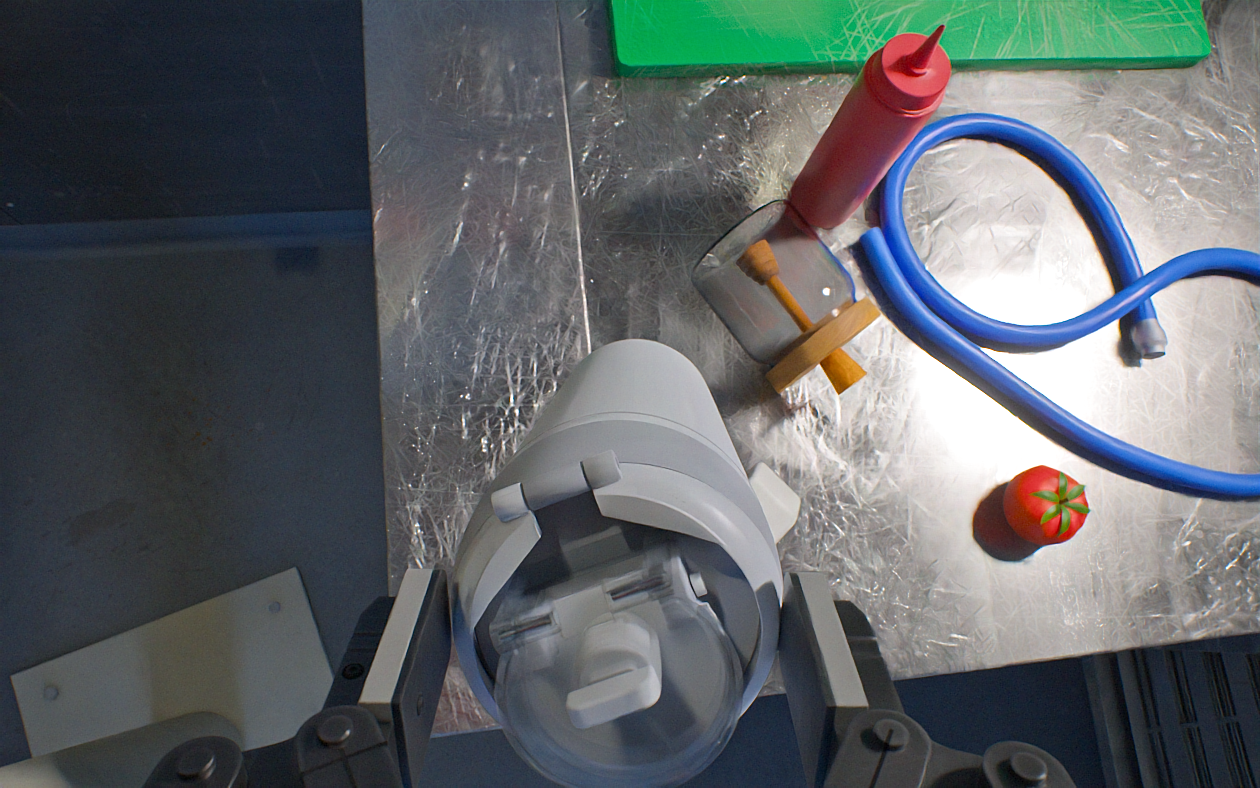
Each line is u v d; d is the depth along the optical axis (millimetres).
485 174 666
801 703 156
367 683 140
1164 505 674
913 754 128
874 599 630
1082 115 745
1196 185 743
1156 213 732
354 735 129
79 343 1479
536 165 672
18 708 1346
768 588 171
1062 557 654
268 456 1476
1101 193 709
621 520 177
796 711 160
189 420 1473
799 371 586
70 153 1237
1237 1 792
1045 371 687
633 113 692
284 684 1389
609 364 308
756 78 713
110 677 1360
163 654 1377
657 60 685
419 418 618
